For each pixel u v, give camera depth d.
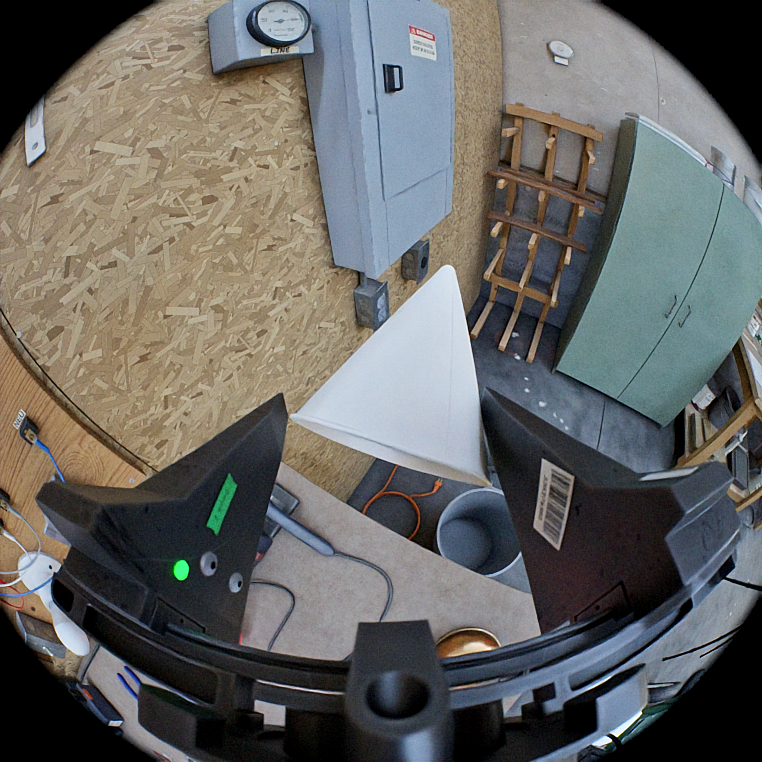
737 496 0.699
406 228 0.552
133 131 0.149
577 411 1.443
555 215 1.295
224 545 0.061
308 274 0.522
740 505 0.656
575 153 0.972
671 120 0.392
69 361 0.205
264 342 0.498
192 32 0.091
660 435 1.269
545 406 1.481
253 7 0.089
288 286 0.492
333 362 0.726
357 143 0.341
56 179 0.098
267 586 0.339
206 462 0.062
